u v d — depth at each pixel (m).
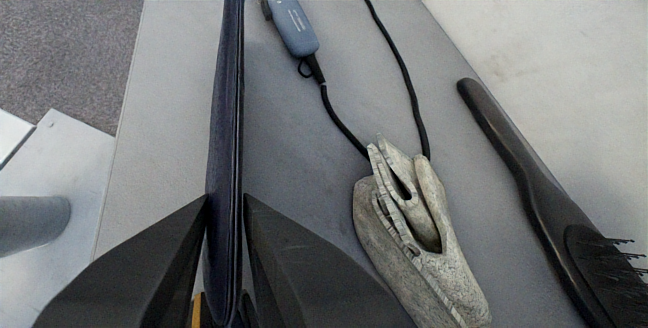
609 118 0.222
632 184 0.210
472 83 0.281
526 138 0.279
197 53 0.285
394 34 0.338
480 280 0.187
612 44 0.220
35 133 0.924
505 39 0.299
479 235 0.205
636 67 0.208
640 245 0.206
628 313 0.169
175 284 0.063
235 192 0.100
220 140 0.113
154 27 0.301
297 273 0.055
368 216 0.178
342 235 0.195
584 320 0.180
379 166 0.189
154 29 0.299
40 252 0.732
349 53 0.309
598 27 0.228
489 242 0.203
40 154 0.885
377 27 0.343
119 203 0.192
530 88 0.276
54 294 0.684
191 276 0.081
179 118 0.237
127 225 0.185
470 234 0.205
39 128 0.936
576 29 0.241
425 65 0.311
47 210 0.684
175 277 0.063
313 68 0.274
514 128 0.270
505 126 0.252
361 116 0.259
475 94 0.273
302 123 0.248
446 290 0.154
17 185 0.823
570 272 0.185
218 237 0.089
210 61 0.280
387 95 0.278
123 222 0.186
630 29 0.211
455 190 0.225
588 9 0.234
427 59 0.317
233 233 0.090
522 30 0.283
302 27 0.285
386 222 0.162
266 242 0.071
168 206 0.195
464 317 0.155
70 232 0.766
